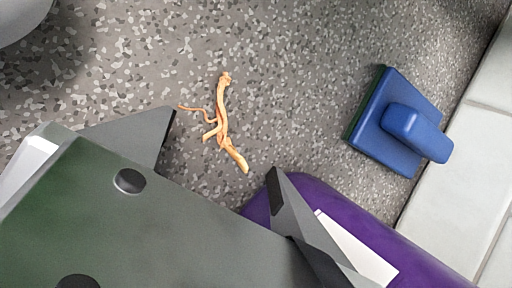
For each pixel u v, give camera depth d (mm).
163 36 188
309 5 238
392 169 312
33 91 160
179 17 190
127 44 179
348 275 105
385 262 176
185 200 87
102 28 171
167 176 206
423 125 270
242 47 216
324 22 248
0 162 159
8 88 155
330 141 277
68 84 168
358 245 187
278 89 238
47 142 90
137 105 188
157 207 79
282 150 251
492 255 289
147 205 78
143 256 66
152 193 82
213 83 210
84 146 81
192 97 204
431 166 352
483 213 306
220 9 203
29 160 89
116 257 62
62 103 168
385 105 283
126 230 68
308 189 232
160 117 155
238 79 219
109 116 181
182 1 189
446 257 307
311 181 243
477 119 347
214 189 226
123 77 181
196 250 75
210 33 202
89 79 172
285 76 239
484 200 311
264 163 244
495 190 309
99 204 70
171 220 78
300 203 167
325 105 265
